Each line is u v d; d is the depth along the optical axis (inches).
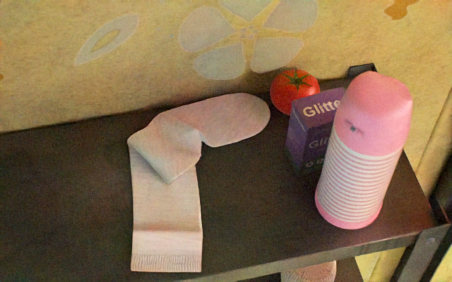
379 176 28.26
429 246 32.38
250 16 31.87
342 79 36.41
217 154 33.56
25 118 33.84
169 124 33.76
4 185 32.30
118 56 32.02
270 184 32.69
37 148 33.50
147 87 34.08
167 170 32.02
